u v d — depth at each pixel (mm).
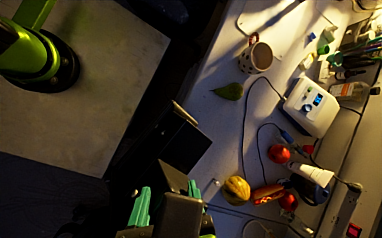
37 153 464
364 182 531
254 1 526
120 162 371
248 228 616
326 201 608
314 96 569
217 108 519
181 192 230
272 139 615
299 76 633
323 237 564
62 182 1092
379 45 606
